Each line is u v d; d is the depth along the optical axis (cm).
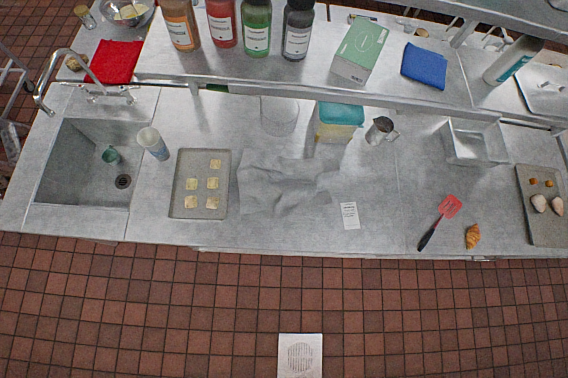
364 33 74.1
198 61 72.4
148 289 169.3
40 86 73.1
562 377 173.5
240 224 101.0
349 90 74.6
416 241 105.9
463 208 113.4
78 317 158.1
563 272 203.7
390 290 185.4
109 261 172.3
